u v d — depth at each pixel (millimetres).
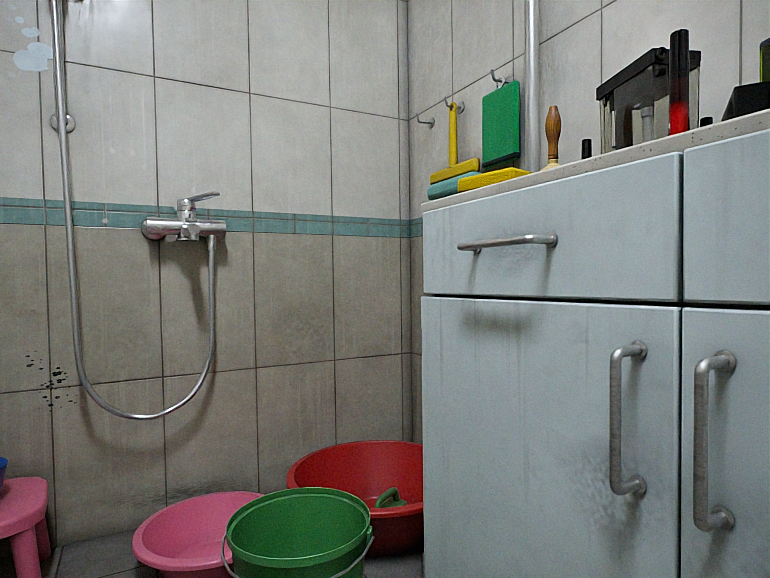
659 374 430
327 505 951
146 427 1262
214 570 968
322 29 1473
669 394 422
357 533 897
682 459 414
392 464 1437
